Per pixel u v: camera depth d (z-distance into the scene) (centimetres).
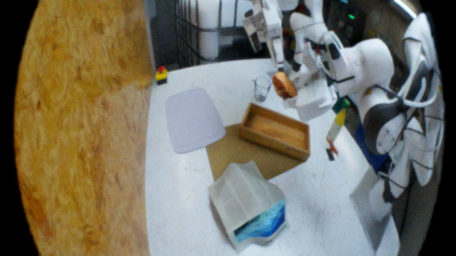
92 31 16.8
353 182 47.9
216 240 37.3
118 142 30.6
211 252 34.9
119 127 32.4
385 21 126.9
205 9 96.5
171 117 66.7
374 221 32.0
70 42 10.0
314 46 27.4
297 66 79.5
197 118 67.1
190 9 112.2
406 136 21.1
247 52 129.0
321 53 172.9
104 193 19.4
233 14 104.4
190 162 53.3
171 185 46.9
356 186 44.6
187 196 45.2
